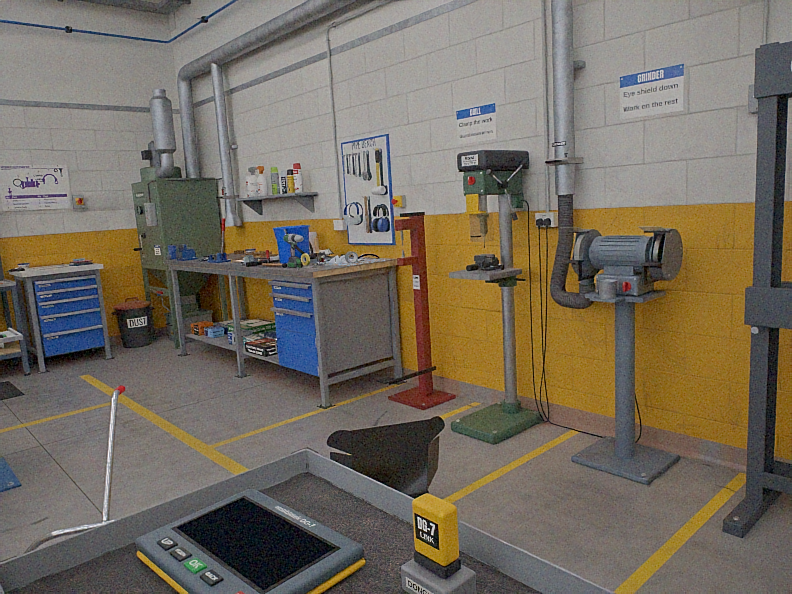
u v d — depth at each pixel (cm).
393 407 381.8
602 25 287.9
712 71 255.2
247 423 369.2
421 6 371.5
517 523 237.5
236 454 322.8
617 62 285.2
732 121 252.4
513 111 332.9
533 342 346.3
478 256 318.1
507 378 342.2
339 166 456.8
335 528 80.2
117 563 75.1
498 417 338.0
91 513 267.2
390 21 393.4
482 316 372.3
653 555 211.1
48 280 525.1
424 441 233.3
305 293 386.8
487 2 334.8
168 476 300.6
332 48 441.3
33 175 563.5
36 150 564.7
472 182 309.2
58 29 562.5
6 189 549.8
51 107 570.3
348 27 425.2
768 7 236.7
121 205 619.5
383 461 232.4
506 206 326.2
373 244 437.4
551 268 329.8
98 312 556.2
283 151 511.3
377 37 404.2
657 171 278.8
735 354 265.3
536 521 238.1
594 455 287.4
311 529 74.6
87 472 311.3
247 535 74.0
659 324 289.1
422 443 233.4
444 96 368.5
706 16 253.7
